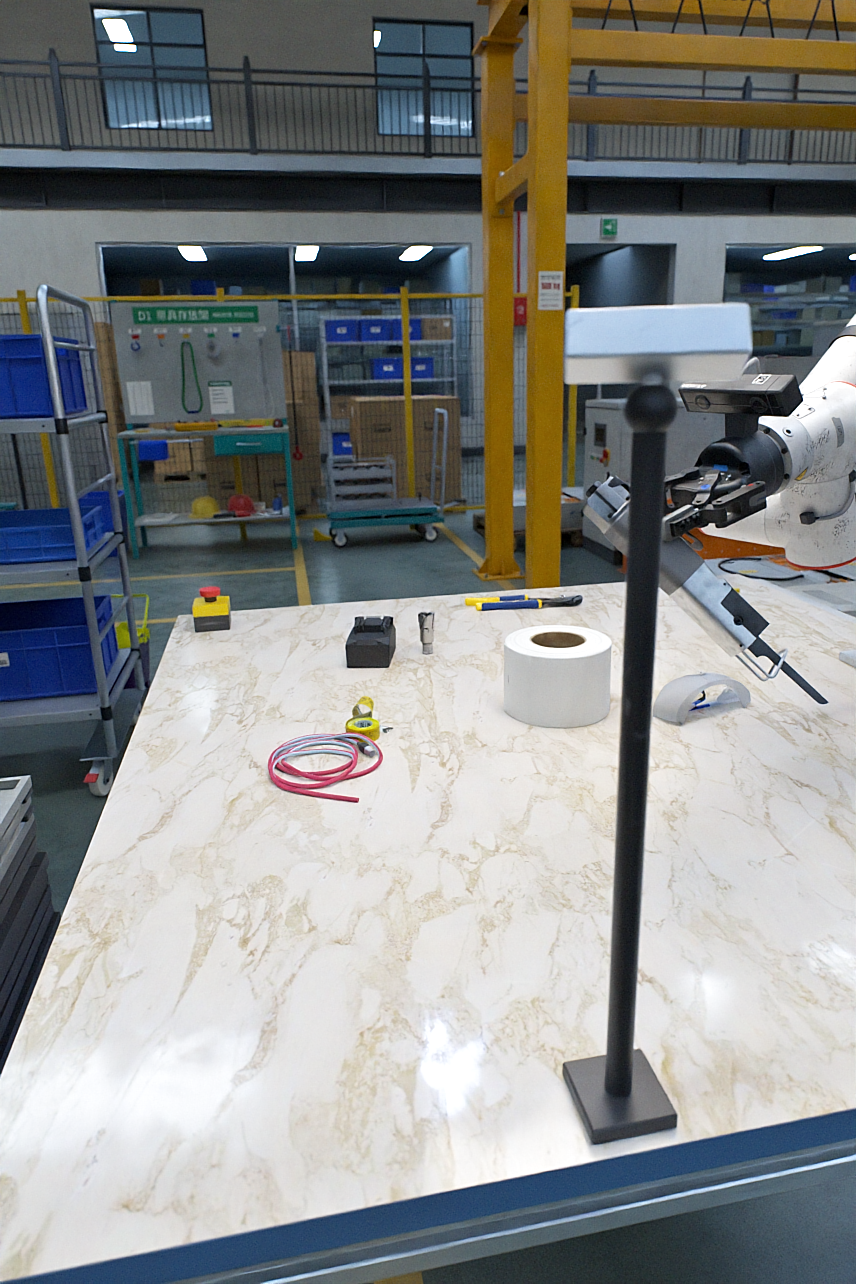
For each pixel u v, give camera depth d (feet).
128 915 2.577
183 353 20.284
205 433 19.703
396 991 2.232
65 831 8.049
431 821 3.073
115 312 19.953
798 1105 1.858
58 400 7.527
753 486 2.538
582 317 1.383
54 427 7.586
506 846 2.899
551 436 13.802
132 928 2.516
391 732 3.845
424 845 2.918
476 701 4.181
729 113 15.840
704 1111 1.849
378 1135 1.811
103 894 2.686
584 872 2.738
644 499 1.450
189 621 5.690
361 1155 1.765
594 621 5.456
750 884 2.652
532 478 14.037
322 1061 2.010
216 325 20.452
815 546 3.025
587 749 3.622
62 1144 1.809
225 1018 2.153
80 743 10.000
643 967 2.297
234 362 20.772
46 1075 1.990
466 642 5.098
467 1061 1.999
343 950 2.396
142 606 15.992
